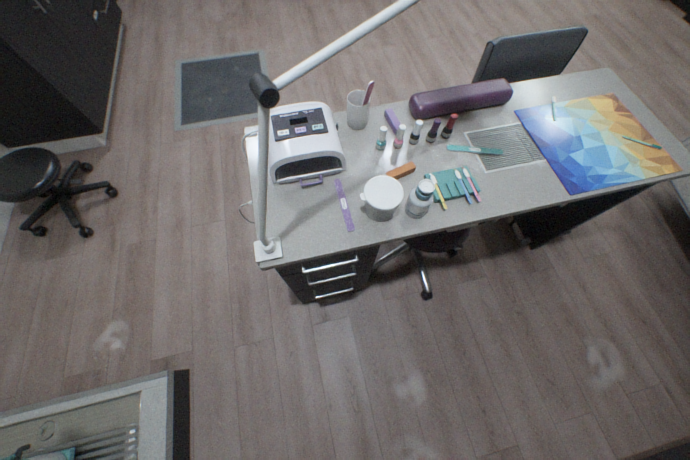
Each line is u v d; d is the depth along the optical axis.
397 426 1.198
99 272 1.463
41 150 1.383
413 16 2.451
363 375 1.278
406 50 2.254
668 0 2.605
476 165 0.838
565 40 0.989
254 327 1.359
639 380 1.282
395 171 0.795
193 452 1.152
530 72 1.071
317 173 0.790
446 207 0.754
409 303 1.415
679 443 1.184
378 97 2.027
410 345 1.333
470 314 1.396
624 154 0.857
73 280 1.444
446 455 1.158
